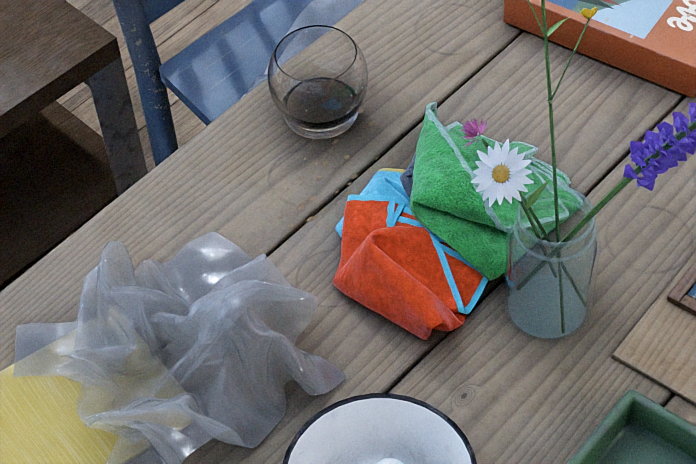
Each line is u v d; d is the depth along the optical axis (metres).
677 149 1.034
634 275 1.326
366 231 1.325
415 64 1.512
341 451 1.204
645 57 1.456
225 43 1.984
